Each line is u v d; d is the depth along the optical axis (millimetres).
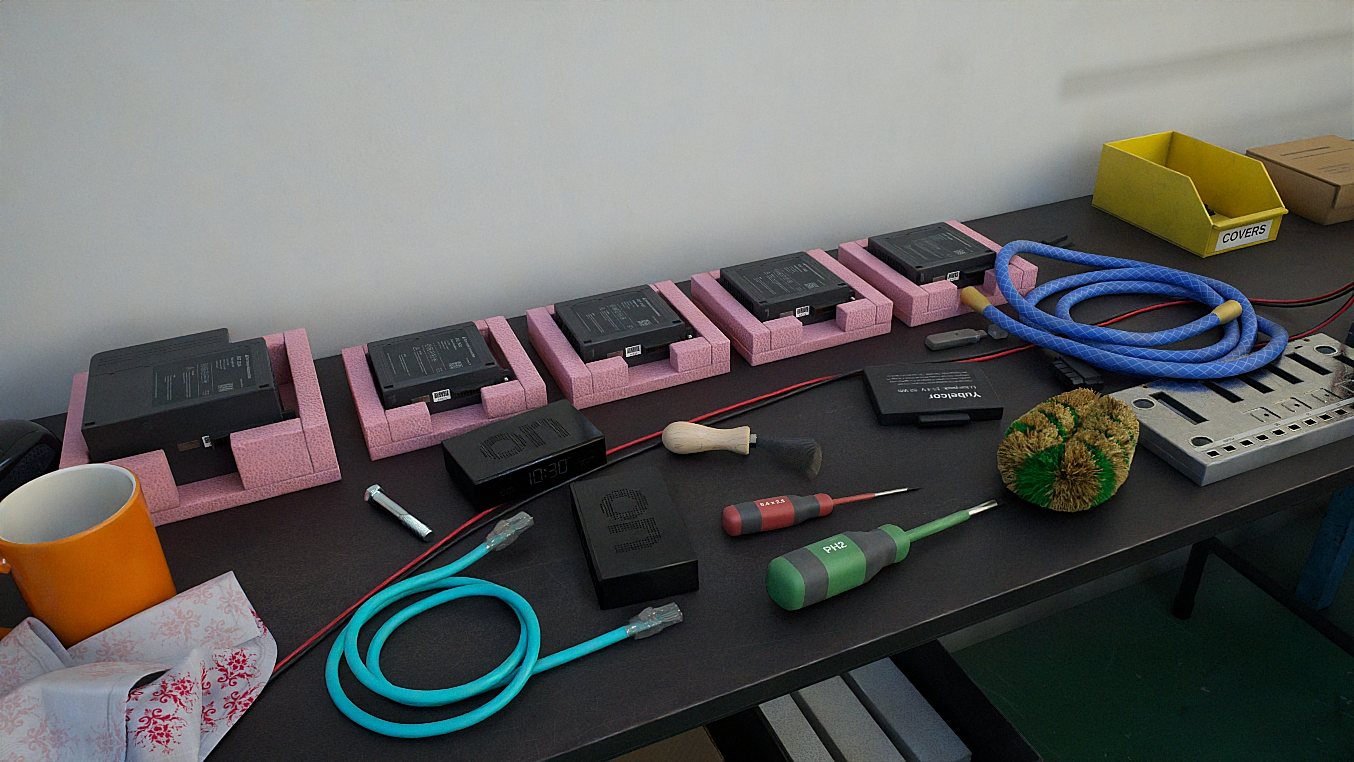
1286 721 1479
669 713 579
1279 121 1336
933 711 1117
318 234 904
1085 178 1245
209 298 892
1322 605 1651
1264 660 1578
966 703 1075
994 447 791
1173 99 1242
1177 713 1496
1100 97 1194
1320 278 1026
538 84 920
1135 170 1130
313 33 827
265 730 576
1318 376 832
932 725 1101
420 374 821
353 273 933
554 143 952
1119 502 730
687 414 842
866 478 762
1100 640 1621
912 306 948
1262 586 1489
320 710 587
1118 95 1204
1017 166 1192
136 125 807
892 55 1054
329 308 940
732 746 1141
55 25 755
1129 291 1002
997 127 1154
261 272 900
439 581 667
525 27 892
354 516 738
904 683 1152
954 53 1084
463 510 741
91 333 866
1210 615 1662
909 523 716
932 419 810
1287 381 827
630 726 572
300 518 738
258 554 705
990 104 1134
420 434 802
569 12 901
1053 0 1103
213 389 746
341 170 886
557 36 907
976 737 1071
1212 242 1067
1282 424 775
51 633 603
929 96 1097
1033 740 1461
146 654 612
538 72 915
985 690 1541
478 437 768
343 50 842
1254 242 1095
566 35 910
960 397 829
